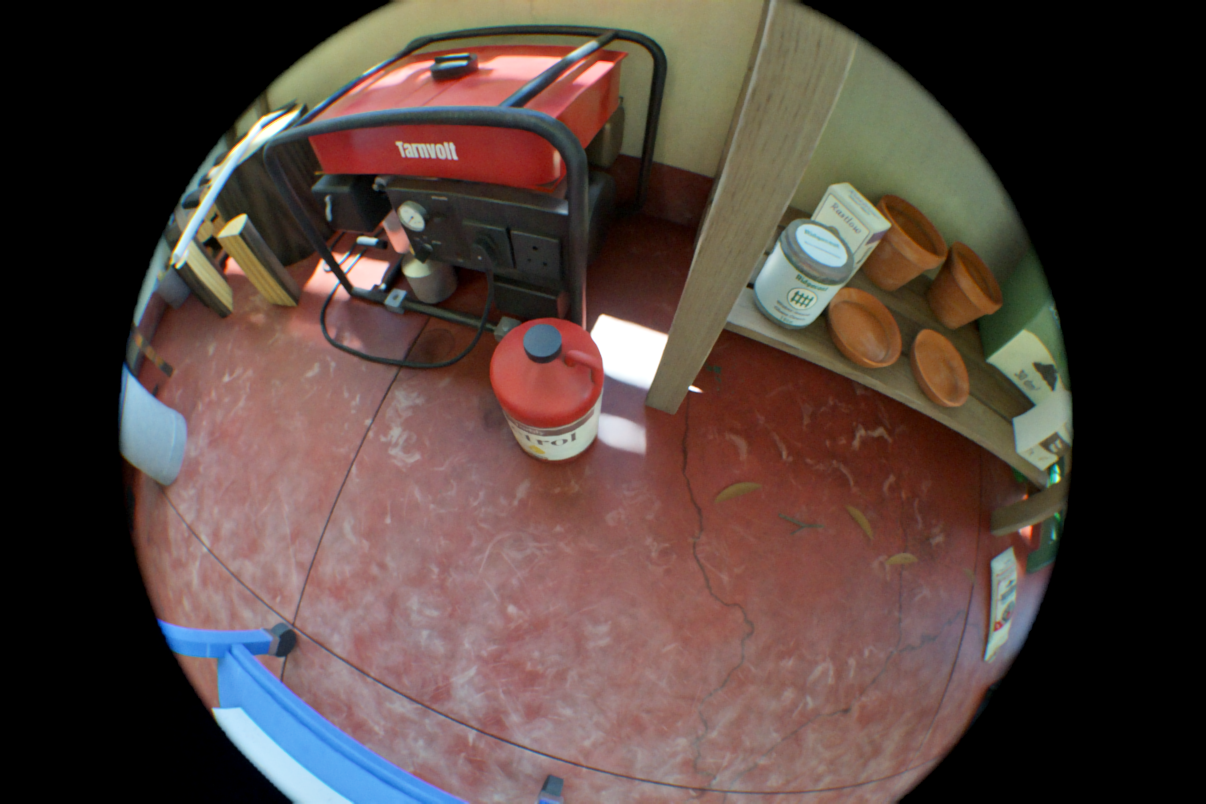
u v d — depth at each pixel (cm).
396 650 57.2
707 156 70.8
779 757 52.0
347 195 51.8
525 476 68.5
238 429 68.9
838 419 74.3
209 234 73.4
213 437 67.9
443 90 41.1
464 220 50.7
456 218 51.3
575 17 46.5
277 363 74.7
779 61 16.5
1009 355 50.4
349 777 31.2
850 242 48.0
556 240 49.5
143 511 58.1
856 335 54.2
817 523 67.0
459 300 80.6
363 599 59.7
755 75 18.5
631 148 75.0
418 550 63.3
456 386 73.8
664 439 71.6
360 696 53.5
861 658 58.1
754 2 31.8
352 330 77.7
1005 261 50.2
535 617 60.6
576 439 59.3
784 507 67.9
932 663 56.3
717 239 34.2
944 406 51.1
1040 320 36.0
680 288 83.4
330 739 34.2
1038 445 44.1
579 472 69.0
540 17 47.2
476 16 46.8
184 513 60.9
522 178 45.1
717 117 61.2
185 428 67.7
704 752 53.0
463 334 77.7
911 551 65.1
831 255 43.4
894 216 53.5
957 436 74.5
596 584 62.8
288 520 63.3
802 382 76.8
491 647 58.6
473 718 54.1
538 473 68.7
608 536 65.5
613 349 77.5
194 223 38.3
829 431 73.3
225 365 74.4
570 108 39.3
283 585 59.0
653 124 63.1
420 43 47.2
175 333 78.5
